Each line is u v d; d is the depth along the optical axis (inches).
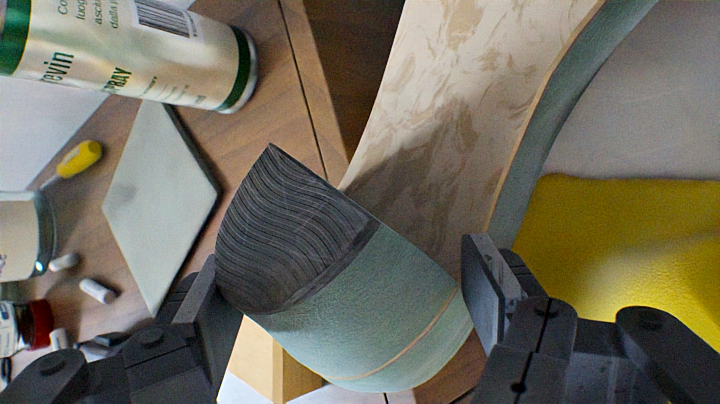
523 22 5.44
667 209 6.43
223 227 5.12
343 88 9.95
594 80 7.20
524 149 5.82
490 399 2.91
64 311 17.68
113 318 15.20
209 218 11.98
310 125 9.82
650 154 6.73
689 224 6.20
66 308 17.57
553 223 7.44
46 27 7.62
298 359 5.96
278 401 8.78
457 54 6.00
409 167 6.49
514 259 5.24
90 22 8.09
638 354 3.55
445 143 6.16
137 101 14.36
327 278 4.47
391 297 5.16
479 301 5.03
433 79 6.24
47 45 7.75
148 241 13.34
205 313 4.49
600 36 5.32
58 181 18.16
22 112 16.09
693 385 3.13
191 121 12.53
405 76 6.52
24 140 17.82
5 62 7.61
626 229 6.74
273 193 5.02
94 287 15.29
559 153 7.51
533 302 4.14
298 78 10.07
